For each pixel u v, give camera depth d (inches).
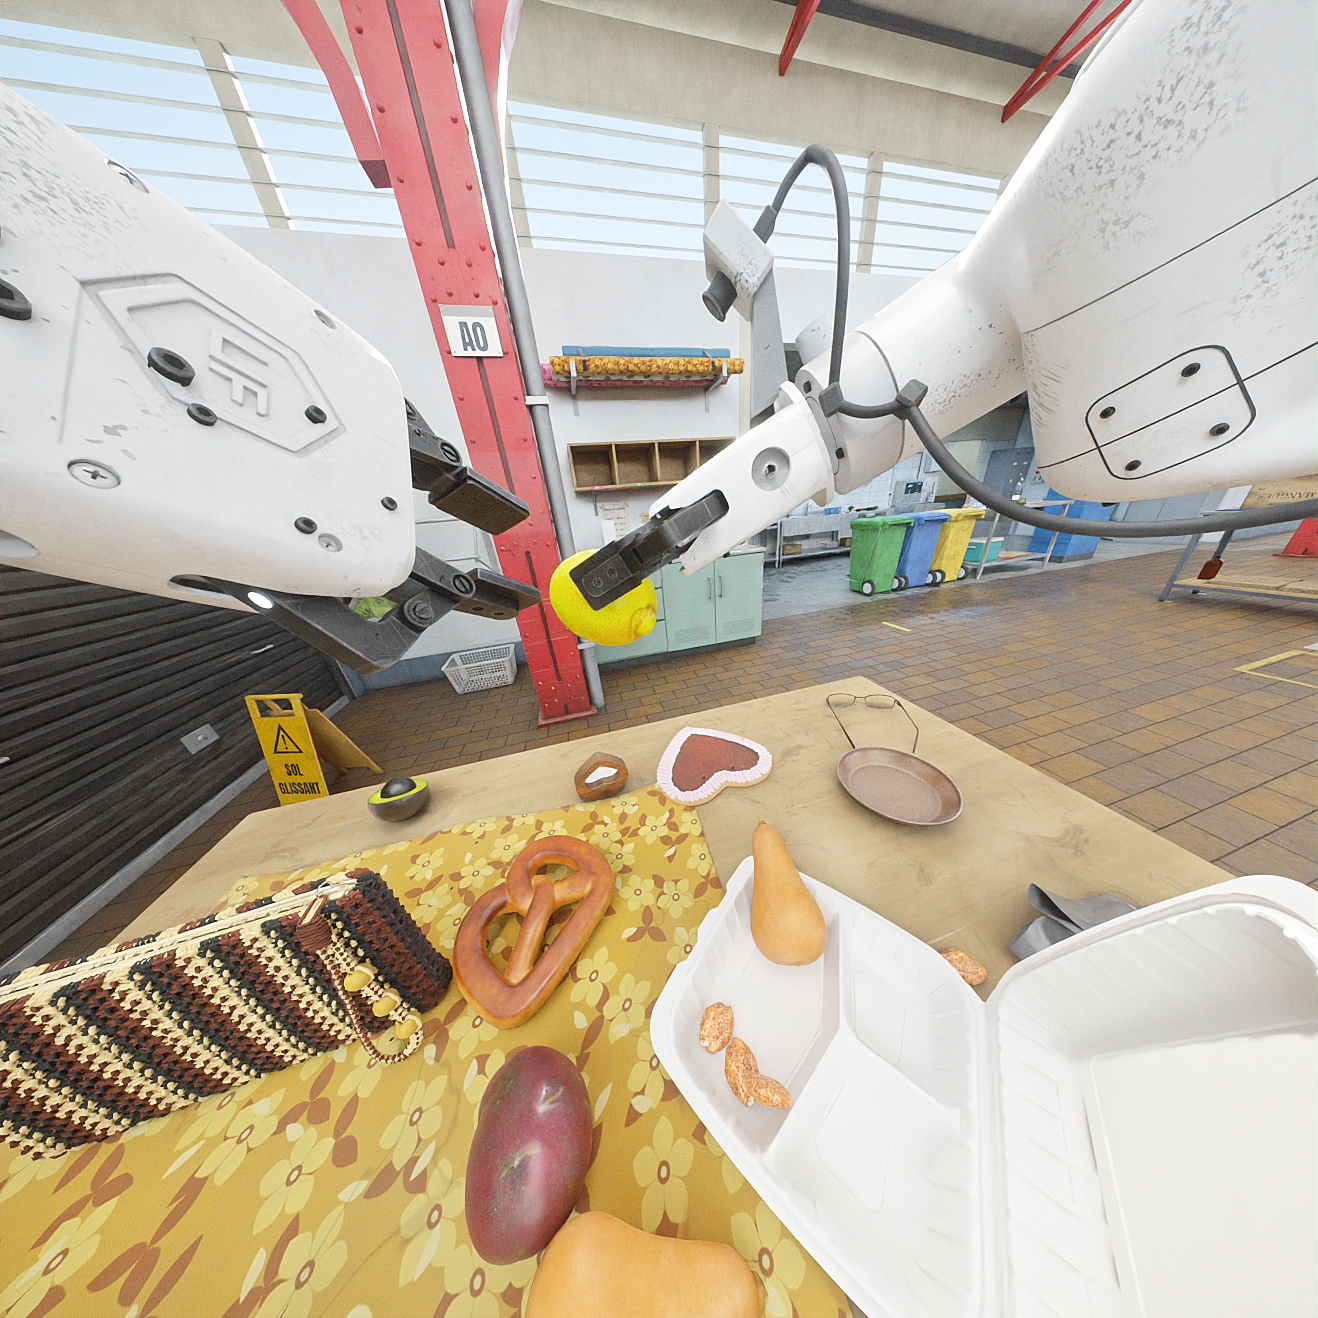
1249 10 2.96
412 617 5.15
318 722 63.48
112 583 3.41
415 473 6.41
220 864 18.34
